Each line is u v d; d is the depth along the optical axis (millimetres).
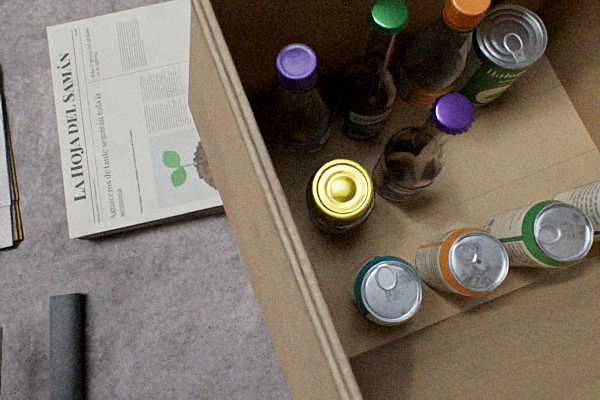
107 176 486
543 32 417
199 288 493
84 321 489
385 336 470
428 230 491
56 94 507
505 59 414
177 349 481
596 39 445
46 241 508
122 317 489
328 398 225
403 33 435
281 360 313
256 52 364
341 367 190
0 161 518
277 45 366
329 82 485
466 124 278
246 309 488
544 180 499
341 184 383
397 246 488
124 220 476
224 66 222
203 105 304
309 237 493
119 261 502
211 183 482
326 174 386
